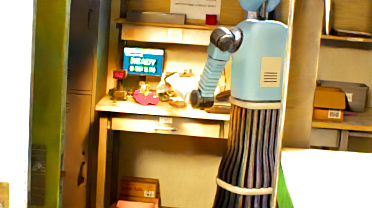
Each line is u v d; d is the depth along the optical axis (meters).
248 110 3.479
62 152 2.248
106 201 4.902
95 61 4.258
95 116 4.364
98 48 4.271
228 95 4.096
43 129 2.219
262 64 3.446
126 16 4.613
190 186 4.838
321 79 4.639
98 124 4.508
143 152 4.818
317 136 4.036
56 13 2.147
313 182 0.693
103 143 4.147
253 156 3.512
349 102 4.394
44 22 2.158
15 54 1.754
